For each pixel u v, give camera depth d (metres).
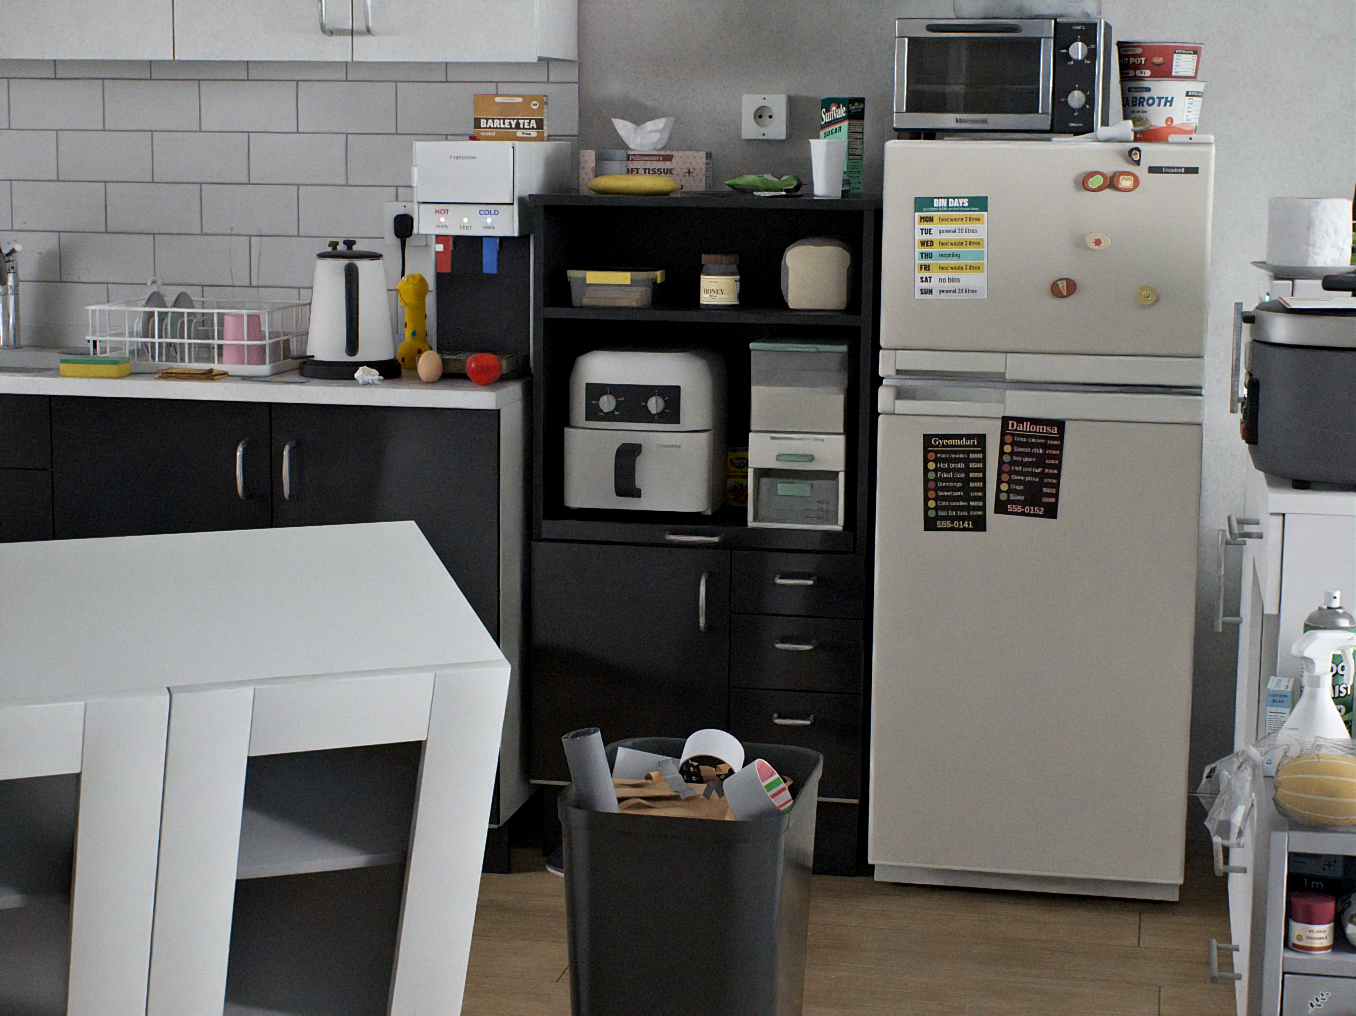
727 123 4.685
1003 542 4.166
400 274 4.839
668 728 4.408
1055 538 4.148
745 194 4.480
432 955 2.922
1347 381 3.186
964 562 4.184
